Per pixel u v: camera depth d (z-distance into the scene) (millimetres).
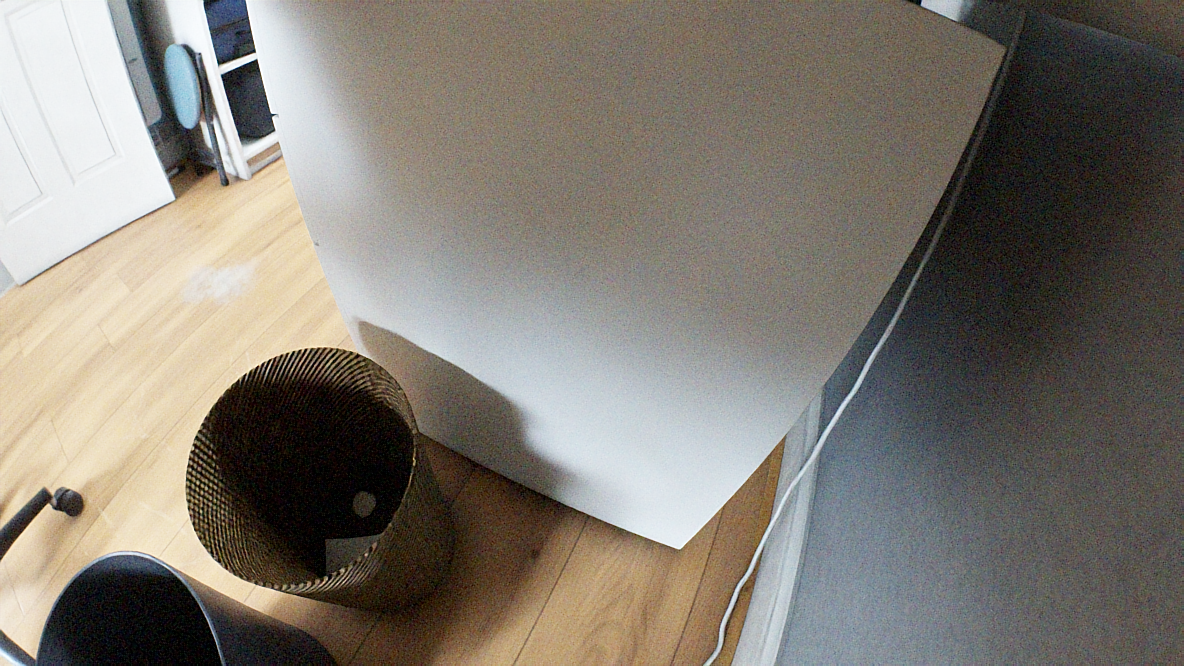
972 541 193
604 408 385
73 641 164
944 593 193
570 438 448
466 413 520
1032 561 136
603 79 203
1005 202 267
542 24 195
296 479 487
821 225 203
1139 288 116
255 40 276
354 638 429
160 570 255
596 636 473
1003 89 279
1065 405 156
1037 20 216
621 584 528
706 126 198
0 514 335
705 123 197
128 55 929
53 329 687
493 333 381
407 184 308
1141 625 56
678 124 203
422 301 399
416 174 298
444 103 249
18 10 436
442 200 304
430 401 548
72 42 620
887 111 155
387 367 543
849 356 574
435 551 439
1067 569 110
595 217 260
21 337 640
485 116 244
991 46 114
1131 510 87
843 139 172
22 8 443
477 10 202
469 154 267
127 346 702
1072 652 81
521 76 219
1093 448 125
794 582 421
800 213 204
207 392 665
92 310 759
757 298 247
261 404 418
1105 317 139
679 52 180
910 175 166
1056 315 184
